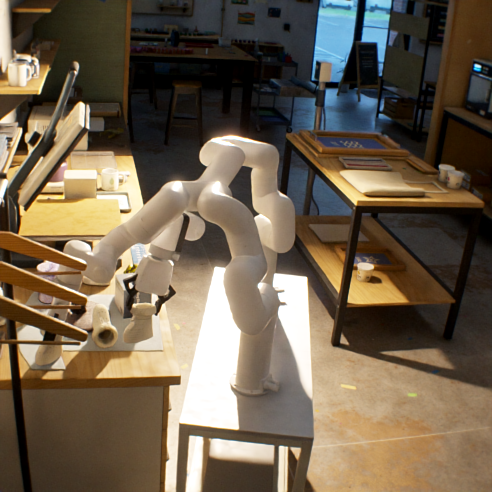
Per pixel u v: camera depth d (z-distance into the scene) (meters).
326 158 3.936
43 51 4.224
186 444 1.755
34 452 1.924
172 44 7.936
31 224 2.478
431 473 2.699
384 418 3.047
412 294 3.683
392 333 3.786
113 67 5.126
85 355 1.953
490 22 5.496
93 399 1.879
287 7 10.595
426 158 6.004
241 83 10.663
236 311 1.706
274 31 10.727
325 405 3.120
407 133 8.593
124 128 4.451
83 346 1.992
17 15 3.549
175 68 10.703
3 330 2.037
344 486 2.613
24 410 1.855
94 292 2.316
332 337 3.621
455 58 5.583
